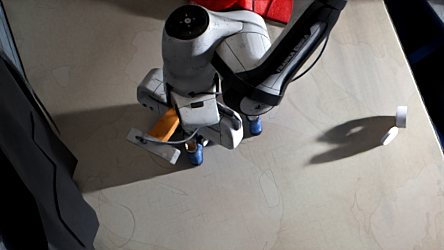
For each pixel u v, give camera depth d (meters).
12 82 1.638
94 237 2.044
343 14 2.269
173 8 2.270
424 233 2.184
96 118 2.226
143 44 2.256
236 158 2.211
